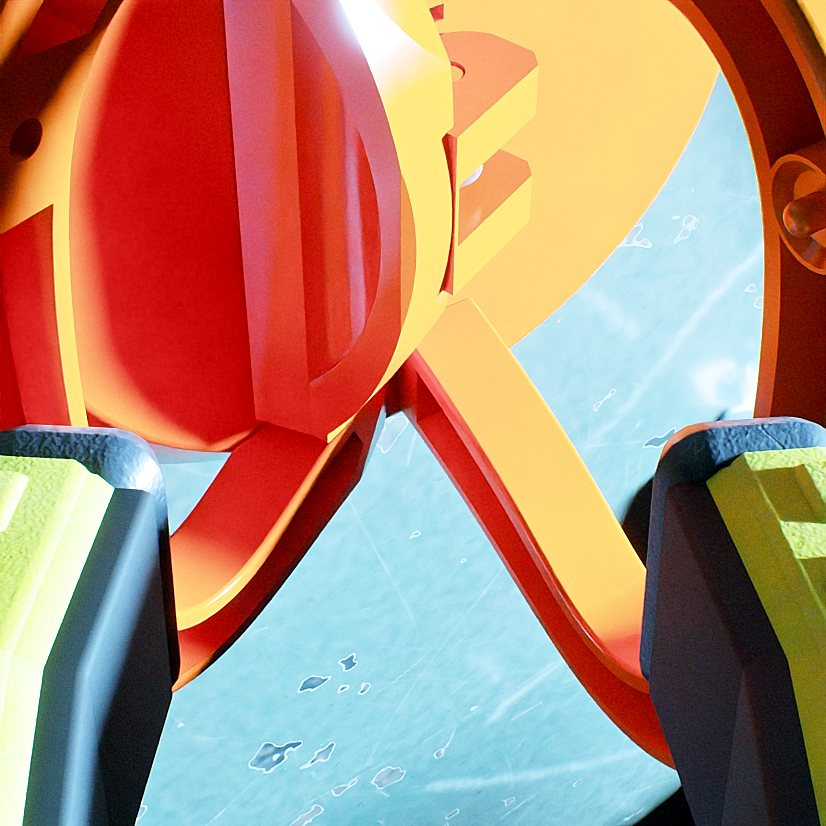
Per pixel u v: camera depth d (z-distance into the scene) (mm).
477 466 222
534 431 213
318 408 209
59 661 113
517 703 363
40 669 112
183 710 302
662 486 132
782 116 139
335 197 185
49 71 141
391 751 349
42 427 133
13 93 138
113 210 182
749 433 131
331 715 328
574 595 206
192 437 211
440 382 214
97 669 115
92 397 198
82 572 121
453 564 316
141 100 174
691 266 295
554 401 300
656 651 136
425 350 216
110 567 121
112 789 119
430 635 328
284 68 175
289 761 331
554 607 215
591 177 218
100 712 116
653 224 282
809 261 139
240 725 314
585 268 230
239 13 172
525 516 208
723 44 137
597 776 407
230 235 193
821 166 133
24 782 103
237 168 186
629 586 208
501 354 217
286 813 343
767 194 141
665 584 132
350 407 205
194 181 185
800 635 113
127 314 193
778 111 138
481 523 219
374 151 175
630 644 202
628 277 288
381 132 173
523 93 186
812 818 100
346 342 200
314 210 188
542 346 288
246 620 215
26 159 143
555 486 211
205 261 194
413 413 224
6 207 144
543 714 372
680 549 127
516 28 195
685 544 125
